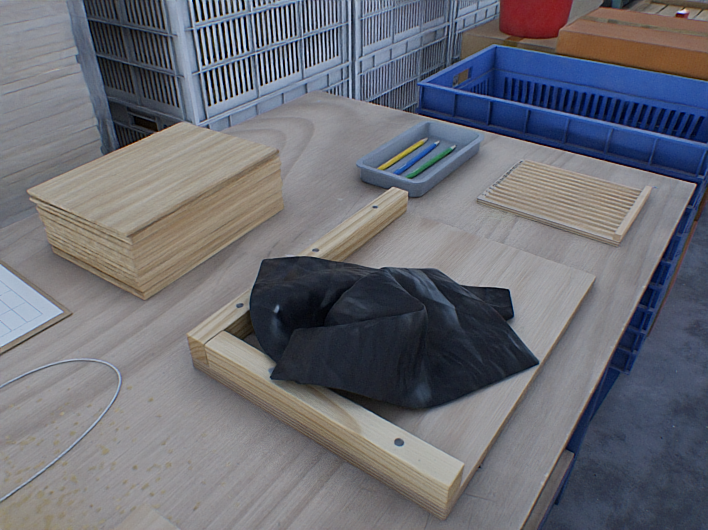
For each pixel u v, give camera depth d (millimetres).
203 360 550
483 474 470
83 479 469
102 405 532
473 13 2219
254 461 482
